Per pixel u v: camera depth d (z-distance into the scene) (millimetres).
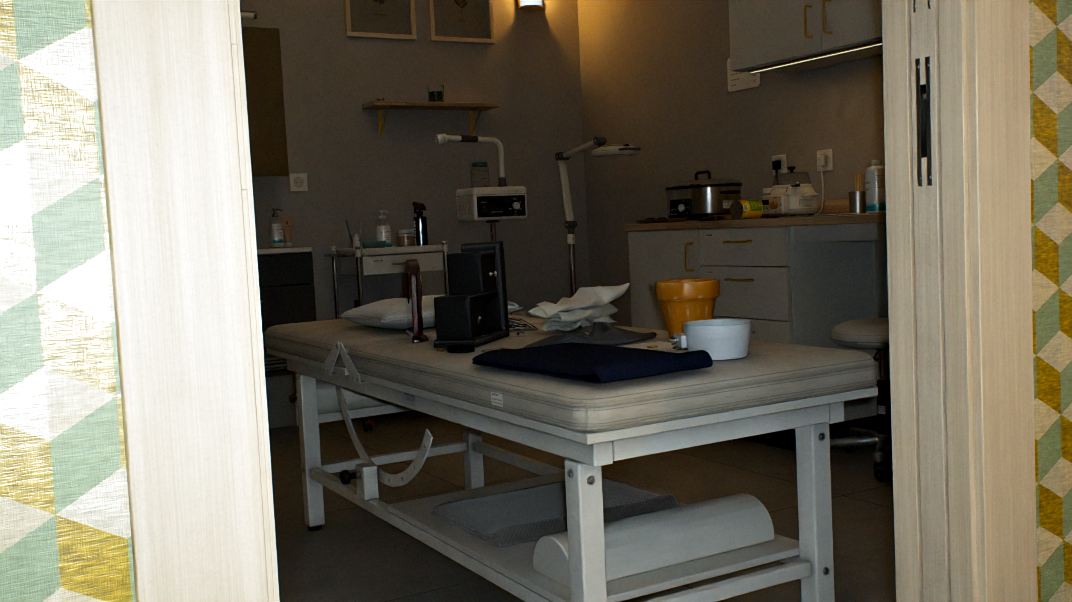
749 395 1902
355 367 2634
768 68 4153
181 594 866
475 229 5517
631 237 4702
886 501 3280
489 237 5560
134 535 847
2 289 806
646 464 3916
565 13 5740
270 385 5010
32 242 814
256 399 904
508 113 5589
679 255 4414
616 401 1760
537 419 1856
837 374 2007
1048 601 1459
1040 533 1446
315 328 3119
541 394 1847
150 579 854
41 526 825
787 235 3868
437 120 5387
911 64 1400
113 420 848
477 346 2387
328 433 4825
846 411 4049
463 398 2110
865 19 3652
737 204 4102
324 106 5090
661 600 1974
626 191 5511
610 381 1770
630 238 4709
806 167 4389
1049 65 1417
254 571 895
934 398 1408
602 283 5773
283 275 4572
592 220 5811
